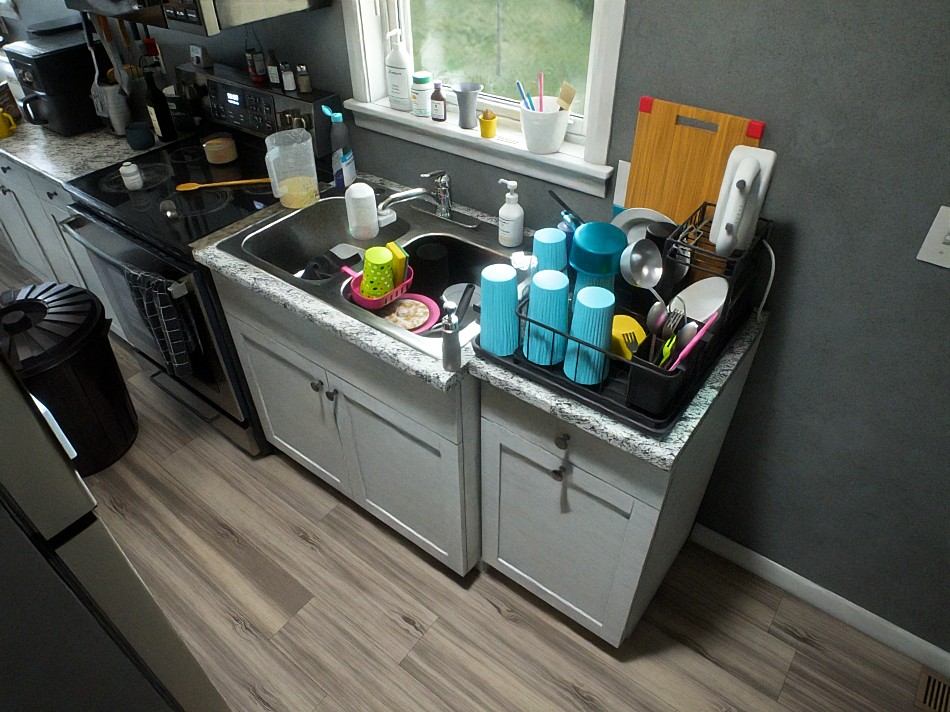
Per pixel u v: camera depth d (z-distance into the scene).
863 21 1.064
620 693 1.677
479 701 1.668
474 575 1.956
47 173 2.147
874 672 1.699
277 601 1.895
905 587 1.630
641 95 1.380
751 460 1.730
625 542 1.394
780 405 1.580
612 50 1.352
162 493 2.212
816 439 1.566
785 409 1.577
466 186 1.846
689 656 1.749
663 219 1.329
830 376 1.454
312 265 1.831
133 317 2.324
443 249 1.748
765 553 1.882
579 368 1.202
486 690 1.689
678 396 1.154
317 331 1.587
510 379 1.296
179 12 1.540
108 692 0.842
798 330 1.444
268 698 1.678
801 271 1.367
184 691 0.975
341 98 1.972
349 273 1.597
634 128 1.432
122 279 2.232
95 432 2.181
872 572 1.672
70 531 0.709
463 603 1.885
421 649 1.778
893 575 1.634
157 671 0.906
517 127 1.713
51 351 1.923
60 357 1.933
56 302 2.079
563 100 1.492
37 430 0.625
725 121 1.222
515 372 1.311
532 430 1.386
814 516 1.695
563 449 1.312
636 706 1.650
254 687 1.700
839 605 1.791
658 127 1.315
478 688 1.694
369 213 1.620
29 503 0.648
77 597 0.745
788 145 1.248
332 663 1.750
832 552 1.721
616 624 1.602
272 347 1.806
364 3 1.733
